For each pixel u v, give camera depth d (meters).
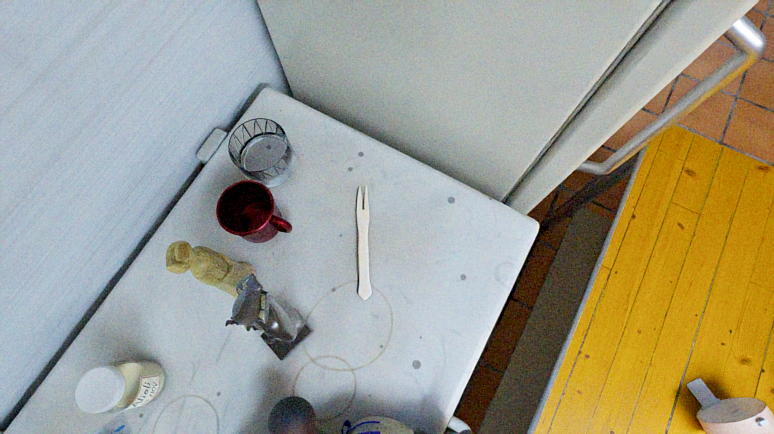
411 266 0.654
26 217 0.509
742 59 0.365
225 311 0.636
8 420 0.646
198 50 0.632
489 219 0.677
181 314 0.635
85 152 0.539
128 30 0.511
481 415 1.370
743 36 0.348
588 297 0.776
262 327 0.414
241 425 0.586
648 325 0.757
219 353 0.617
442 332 0.623
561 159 0.588
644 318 0.761
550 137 0.560
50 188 0.519
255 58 0.770
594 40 0.394
